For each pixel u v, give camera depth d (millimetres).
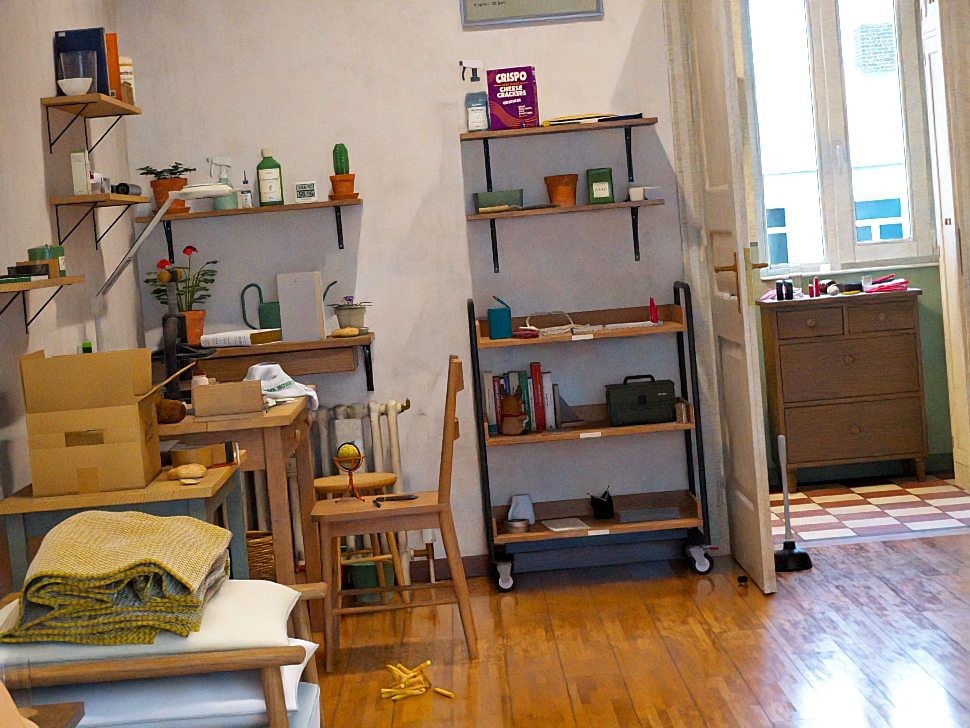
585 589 7840
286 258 8269
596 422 8216
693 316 8288
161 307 8273
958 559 7797
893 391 9887
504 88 8069
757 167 10302
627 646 6741
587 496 8334
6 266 5843
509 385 8085
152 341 8279
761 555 7399
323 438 8128
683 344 8250
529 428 8094
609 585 7882
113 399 5407
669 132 8263
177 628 3919
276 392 6933
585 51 8242
